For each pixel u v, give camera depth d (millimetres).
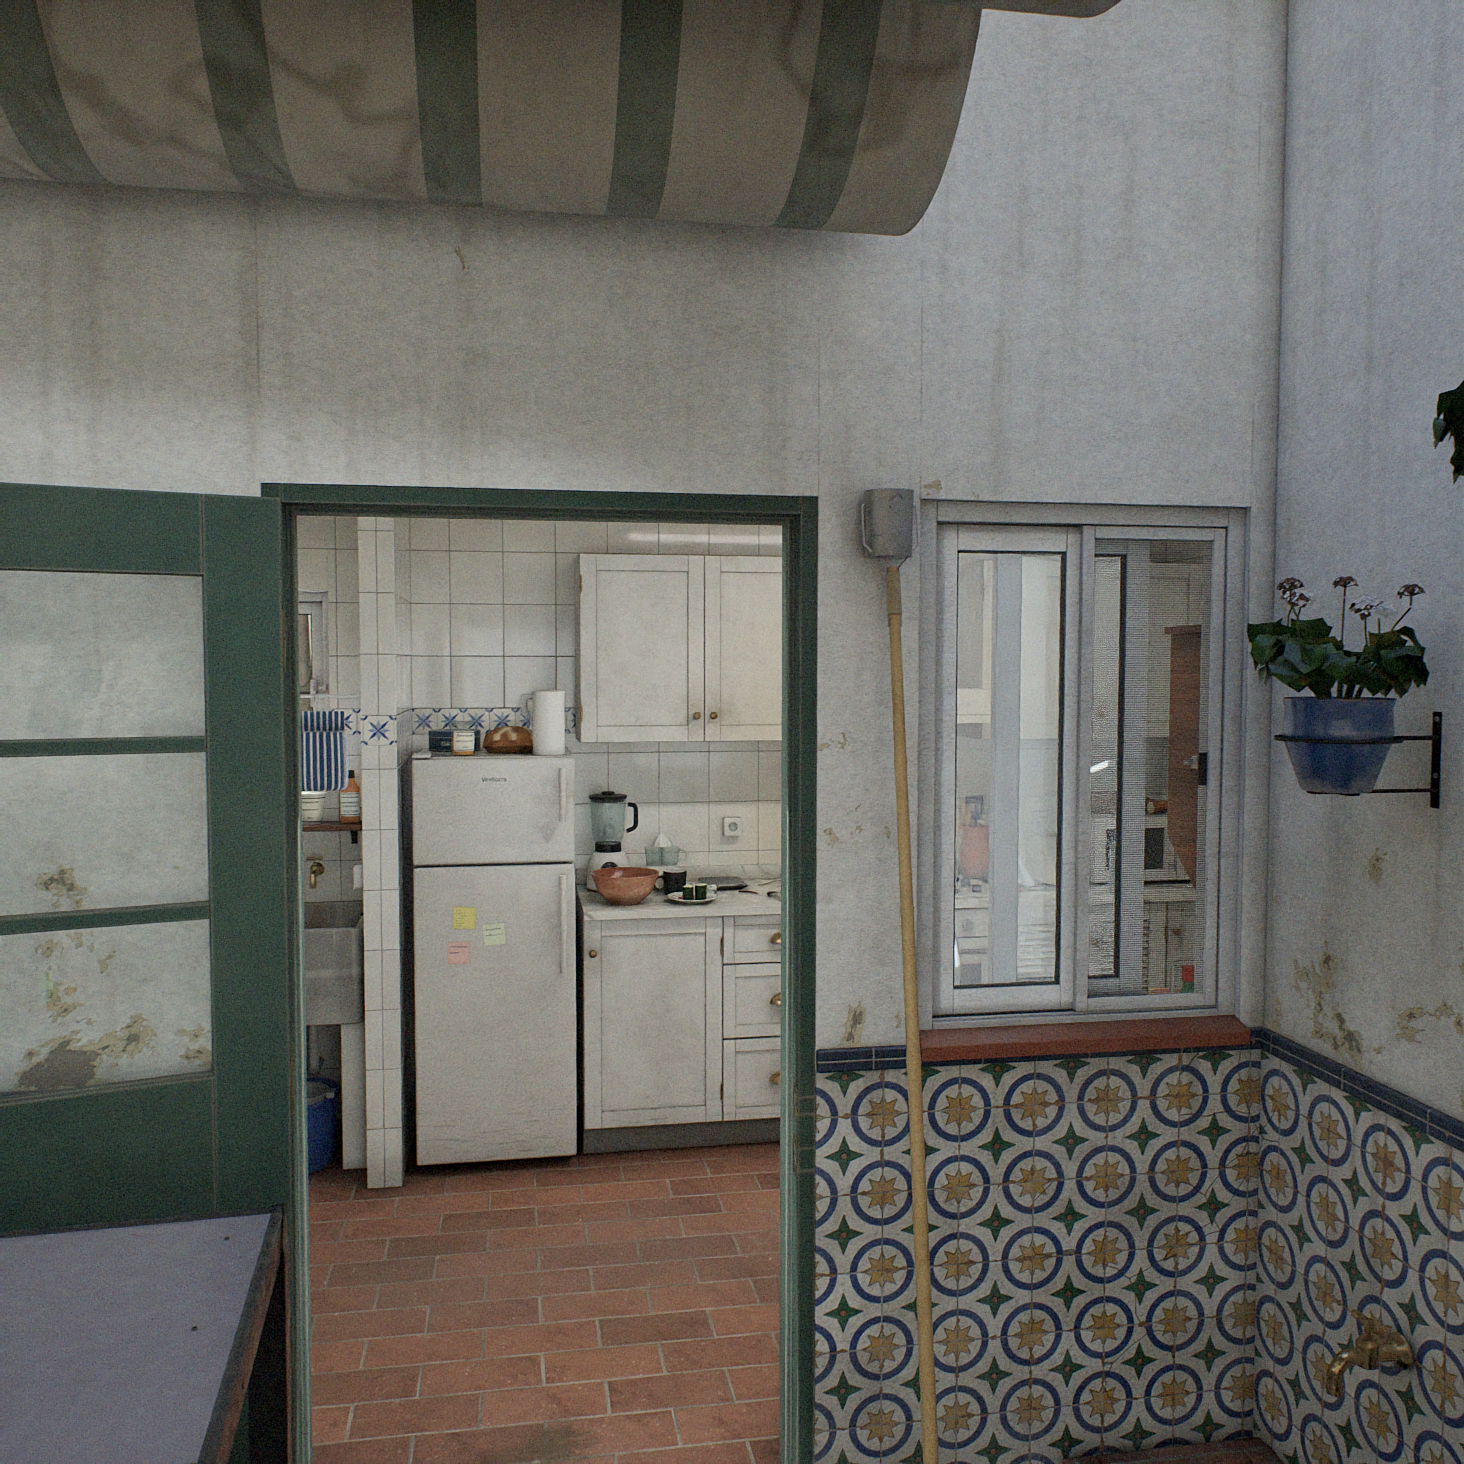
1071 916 2316
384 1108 4296
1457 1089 1866
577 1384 3130
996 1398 2292
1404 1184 1972
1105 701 2291
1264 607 2307
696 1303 3528
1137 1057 2305
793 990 2239
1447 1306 1883
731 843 5169
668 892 4796
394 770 4244
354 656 4877
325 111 1542
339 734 4290
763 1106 4652
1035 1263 2291
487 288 2043
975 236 2178
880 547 2103
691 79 1561
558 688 5016
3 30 1433
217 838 1915
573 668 5022
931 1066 2231
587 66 1535
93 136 1552
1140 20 2208
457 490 2056
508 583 4961
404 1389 3108
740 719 4819
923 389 2176
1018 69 2175
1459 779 1857
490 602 4954
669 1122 4594
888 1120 2229
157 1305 1412
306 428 2007
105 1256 1529
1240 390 2277
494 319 2048
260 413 1994
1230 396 2274
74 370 1945
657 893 4847
